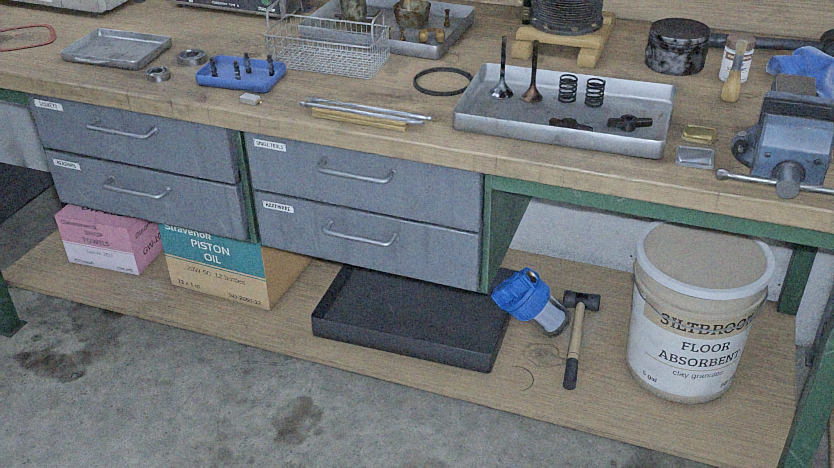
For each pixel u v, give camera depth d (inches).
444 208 66.95
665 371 79.96
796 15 76.90
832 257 89.69
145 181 77.06
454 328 90.65
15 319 100.86
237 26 82.29
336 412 89.71
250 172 73.17
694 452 76.91
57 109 75.73
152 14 85.04
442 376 85.03
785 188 52.09
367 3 86.22
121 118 73.69
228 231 76.97
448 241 68.68
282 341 89.56
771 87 61.37
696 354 77.37
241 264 91.17
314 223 72.72
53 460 85.24
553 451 85.10
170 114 70.29
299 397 91.54
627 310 92.85
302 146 68.44
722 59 70.51
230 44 78.74
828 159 52.29
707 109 66.86
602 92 66.39
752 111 66.45
